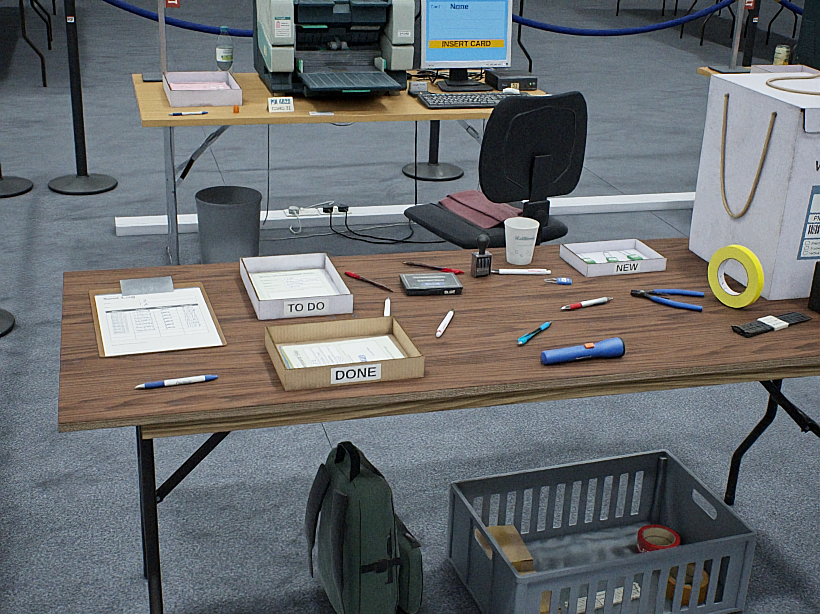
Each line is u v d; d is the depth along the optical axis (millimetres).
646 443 3355
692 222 2668
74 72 5300
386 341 2113
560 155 3554
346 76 4124
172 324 2150
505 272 2483
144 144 6311
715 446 3355
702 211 2621
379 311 2262
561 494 3071
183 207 5281
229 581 2654
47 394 3490
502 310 2293
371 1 4145
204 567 2701
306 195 5537
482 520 2758
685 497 2800
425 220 3772
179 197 5423
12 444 3200
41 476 3049
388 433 3348
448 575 2711
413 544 2485
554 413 3509
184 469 2258
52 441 3225
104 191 5453
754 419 3526
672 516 2867
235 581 2655
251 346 2083
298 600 2599
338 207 5141
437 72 4507
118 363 1994
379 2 4136
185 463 2263
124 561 2710
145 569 2639
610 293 2405
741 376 2148
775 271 2378
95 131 6536
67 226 4964
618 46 10130
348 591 2425
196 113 3914
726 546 2526
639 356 2111
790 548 2875
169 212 4451
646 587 2490
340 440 3297
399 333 2105
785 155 2304
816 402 3653
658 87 8439
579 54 9652
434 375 2001
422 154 6353
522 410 3519
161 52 4416
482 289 2397
